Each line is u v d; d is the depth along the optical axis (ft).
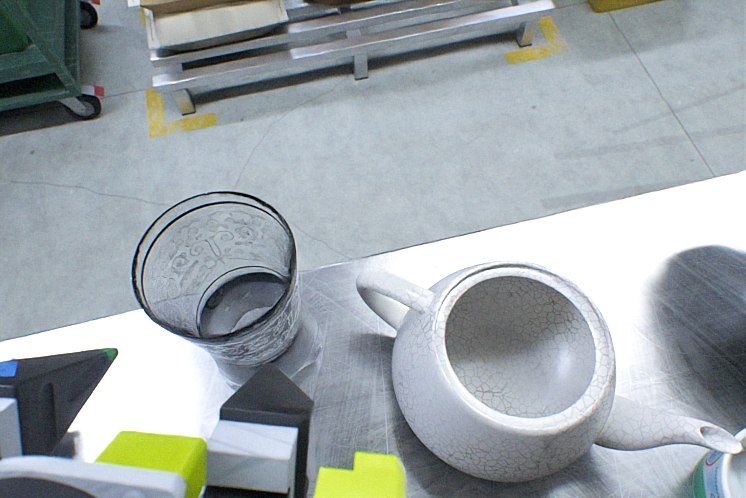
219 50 5.057
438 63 5.440
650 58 5.398
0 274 4.532
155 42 4.817
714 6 5.694
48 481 0.374
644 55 5.417
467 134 5.043
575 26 5.617
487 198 4.733
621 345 1.175
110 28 5.782
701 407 1.115
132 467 0.393
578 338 1.111
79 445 1.113
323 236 4.610
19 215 4.781
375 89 5.311
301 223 4.671
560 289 0.963
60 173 4.968
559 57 5.434
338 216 4.692
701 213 1.313
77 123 5.221
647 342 1.177
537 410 1.098
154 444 0.421
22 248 4.635
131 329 1.220
